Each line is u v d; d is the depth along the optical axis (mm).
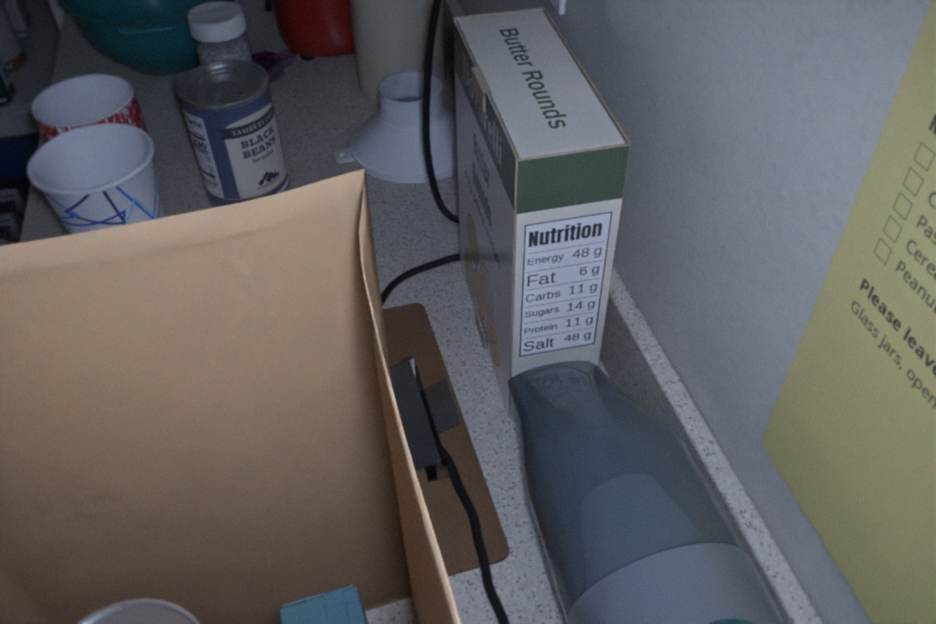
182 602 409
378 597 464
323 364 320
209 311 283
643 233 523
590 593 375
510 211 454
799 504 399
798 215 355
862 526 351
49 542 349
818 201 339
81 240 249
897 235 296
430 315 643
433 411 561
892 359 312
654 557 366
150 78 911
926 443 302
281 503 372
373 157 771
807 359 368
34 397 289
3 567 358
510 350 523
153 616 361
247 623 439
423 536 198
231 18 751
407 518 263
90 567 369
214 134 675
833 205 330
